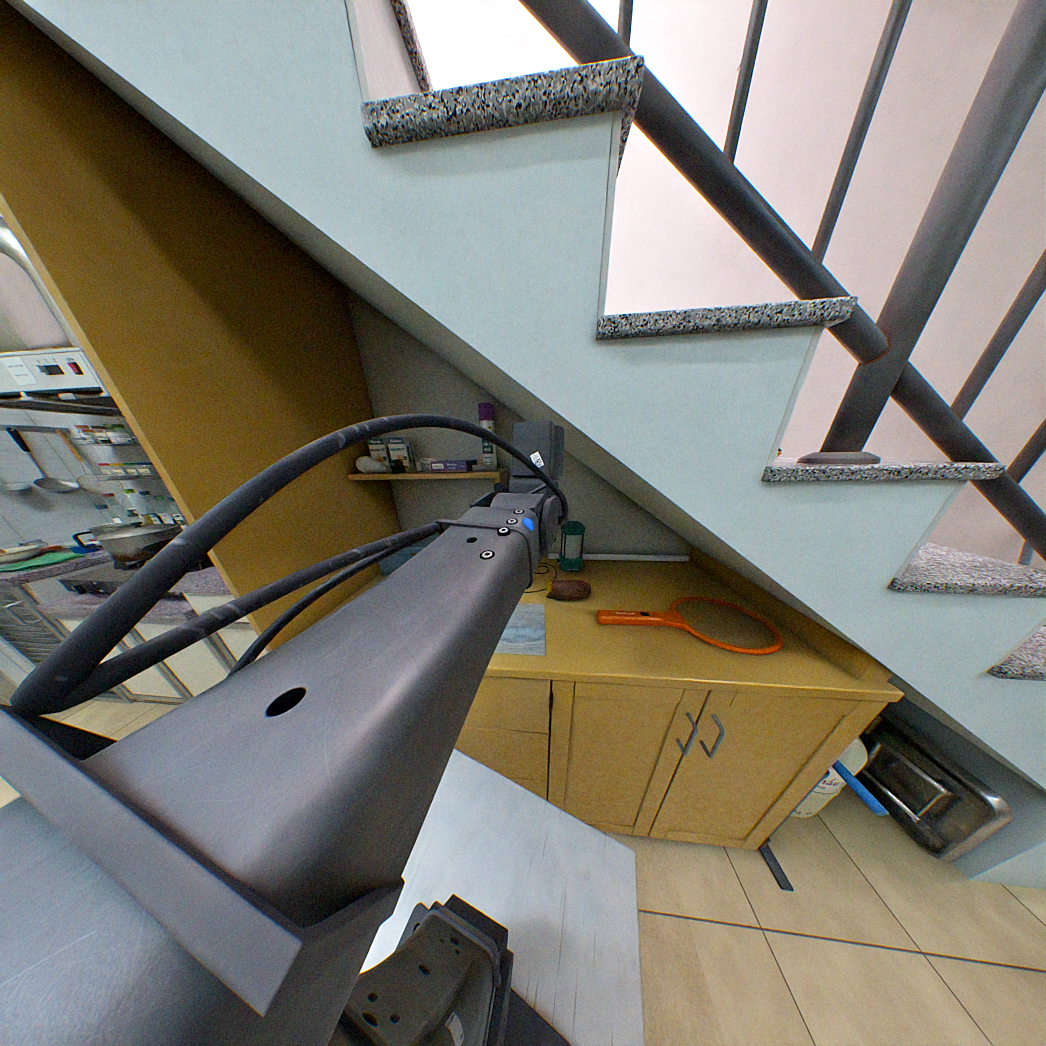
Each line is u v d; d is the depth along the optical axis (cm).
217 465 44.5
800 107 70.0
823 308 24.1
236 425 47.2
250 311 49.3
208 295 43.1
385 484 92.5
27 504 116.4
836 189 24.5
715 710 48.9
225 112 23.4
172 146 38.8
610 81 19.9
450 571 10.4
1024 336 84.3
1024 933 60.2
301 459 7.5
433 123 21.8
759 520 34.0
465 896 26.5
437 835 30.8
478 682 8.6
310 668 6.0
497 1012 15.3
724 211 25.9
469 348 31.1
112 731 110.3
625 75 19.8
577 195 23.4
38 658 112.8
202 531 6.0
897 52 65.2
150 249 36.7
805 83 68.4
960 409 30.4
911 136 70.3
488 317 27.8
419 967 11.8
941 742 72.4
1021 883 65.9
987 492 34.0
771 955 58.4
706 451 31.2
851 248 79.9
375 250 26.4
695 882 68.4
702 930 61.6
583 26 21.7
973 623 37.2
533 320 27.5
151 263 36.8
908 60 65.5
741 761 55.4
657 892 67.0
